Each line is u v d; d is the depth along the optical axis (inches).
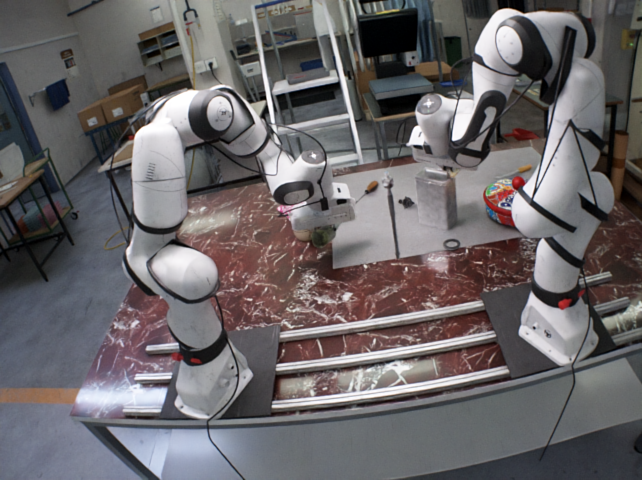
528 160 65.53
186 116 30.16
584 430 44.33
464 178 64.60
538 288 32.97
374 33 97.36
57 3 223.56
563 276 30.58
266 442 56.20
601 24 106.99
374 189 66.62
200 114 29.54
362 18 92.78
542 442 45.28
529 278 42.94
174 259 30.52
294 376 39.50
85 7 232.75
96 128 196.81
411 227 56.31
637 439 46.13
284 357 41.86
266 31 245.09
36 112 204.21
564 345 31.34
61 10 227.91
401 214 59.58
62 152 229.77
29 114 197.71
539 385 52.86
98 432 41.35
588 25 22.37
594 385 49.32
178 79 250.13
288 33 258.69
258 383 38.29
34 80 202.04
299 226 51.24
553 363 31.95
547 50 21.81
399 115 100.44
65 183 230.88
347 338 42.27
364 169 74.78
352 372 38.46
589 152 23.85
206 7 108.57
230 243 63.09
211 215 72.58
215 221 70.30
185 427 38.61
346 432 55.19
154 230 30.87
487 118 32.69
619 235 44.33
